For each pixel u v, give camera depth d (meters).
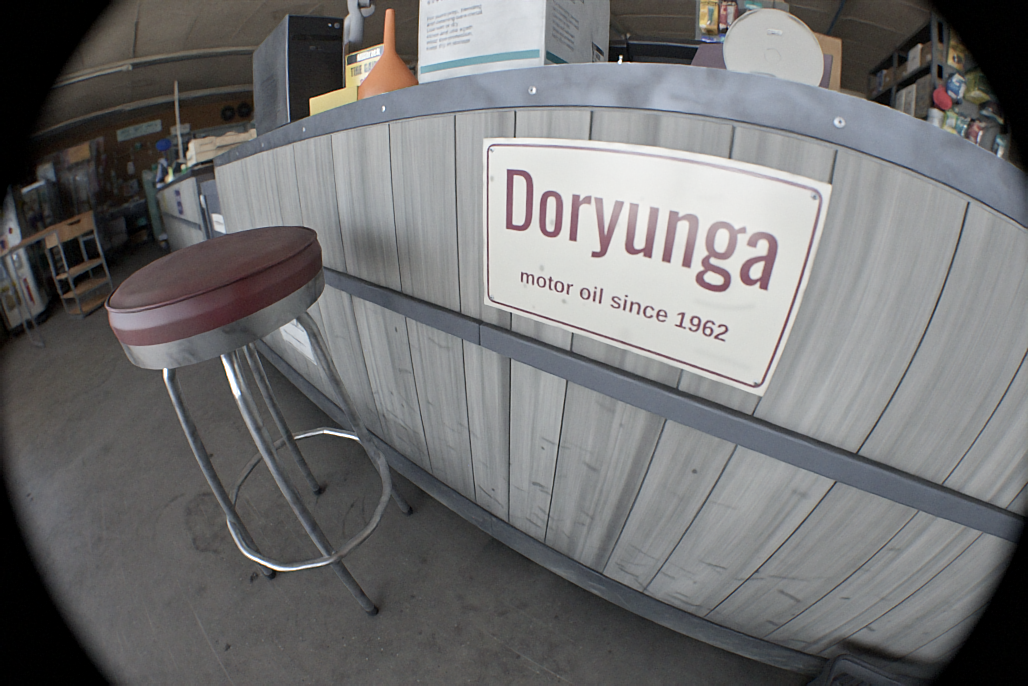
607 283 0.419
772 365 0.340
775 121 0.245
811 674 0.451
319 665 0.528
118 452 0.891
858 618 0.355
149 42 1.618
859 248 0.244
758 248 0.305
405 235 0.587
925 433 0.244
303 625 0.602
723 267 0.334
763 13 0.256
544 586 0.763
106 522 0.633
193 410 1.183
